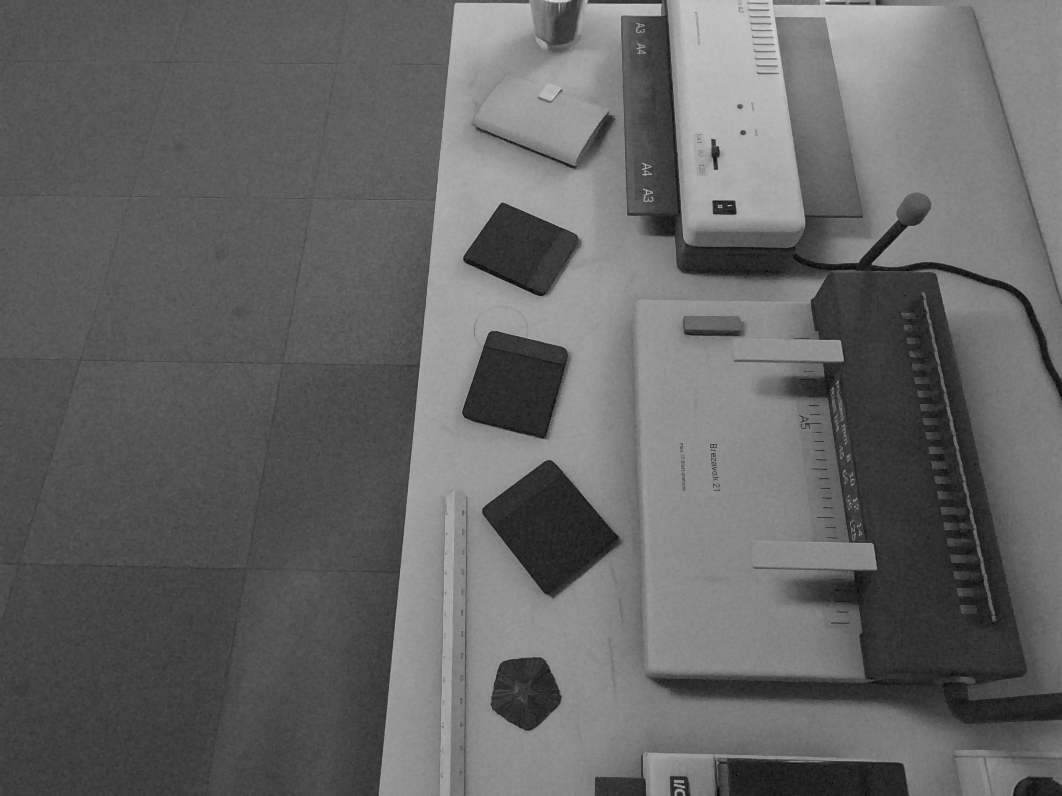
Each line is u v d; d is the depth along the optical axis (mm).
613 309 901
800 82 991
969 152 992
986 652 632
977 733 709
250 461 1785
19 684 1588
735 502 751
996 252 927
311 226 2060
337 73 2291
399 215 2071
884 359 745
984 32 1079
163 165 2153
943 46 1070
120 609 1648
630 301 905
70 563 1691
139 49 2343
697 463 768
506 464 823
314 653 1606
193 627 1631
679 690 727
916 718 715
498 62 1068
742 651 694
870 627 673
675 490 757
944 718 714
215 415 1834
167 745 1537
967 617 644
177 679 1588
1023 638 743
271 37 2357
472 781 698
